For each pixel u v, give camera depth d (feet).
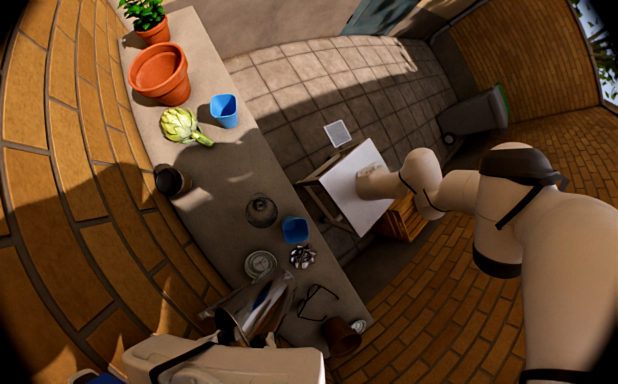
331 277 1.715
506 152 0.417
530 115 3.782
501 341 0.818
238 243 1.413
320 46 4.138
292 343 1.556
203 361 0.291
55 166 0.258
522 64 2.976
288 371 0.289
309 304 1.630
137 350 0.231
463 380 0.758
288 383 0.246
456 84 6.606
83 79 0.435
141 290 0.492
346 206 2.429
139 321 0.384
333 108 4.228
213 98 1.058
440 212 1.327
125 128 0.894
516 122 4.623
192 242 1.250
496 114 3.477
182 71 0.883
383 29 4.610
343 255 4.298
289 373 0.282
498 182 0.457
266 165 1.504
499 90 3.424
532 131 3.304
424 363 1.255
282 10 2.539
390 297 2.633
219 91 1.346
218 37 2.491
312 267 1.643
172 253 0.897
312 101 4.033
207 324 0.755
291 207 1.578
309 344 1.626
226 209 1.385
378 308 2.552
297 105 3.902
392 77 5.090
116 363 0.177
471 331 1.218
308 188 3.271
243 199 1.435
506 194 0.422
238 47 3.099
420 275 2.678
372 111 4.675
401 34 5.271
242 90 3.459
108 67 0.715
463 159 5.531
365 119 4.572
